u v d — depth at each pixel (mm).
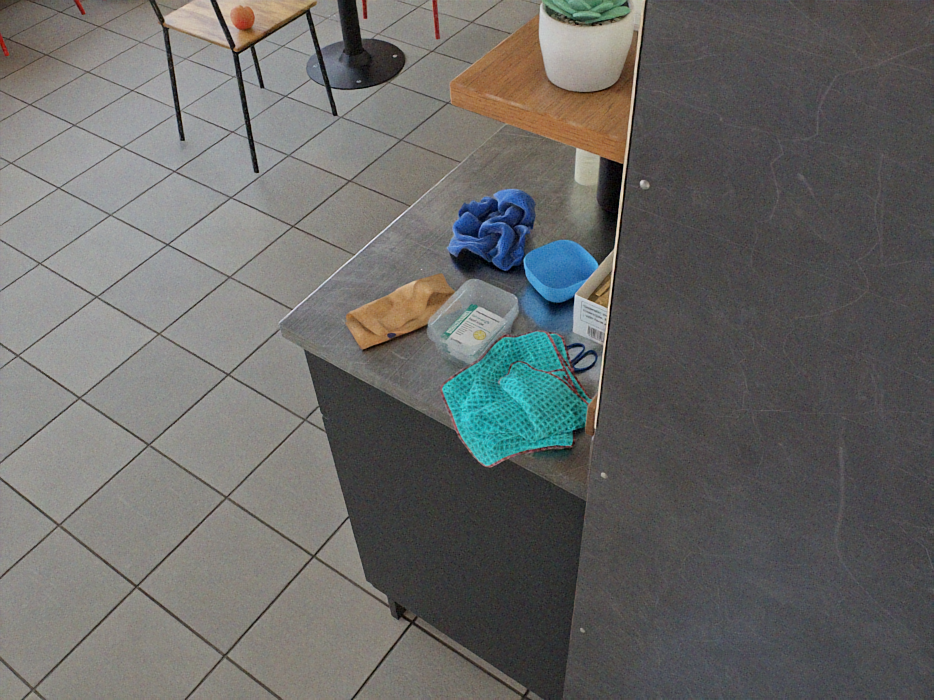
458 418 1162
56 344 2584
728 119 606
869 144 557
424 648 1898
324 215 2945
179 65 3690
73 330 2621
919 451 696
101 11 4079
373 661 1883
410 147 3196
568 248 1342
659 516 982
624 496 998
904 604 827
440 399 1189
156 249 2863
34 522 2161
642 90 633
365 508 1614
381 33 3800
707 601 1038
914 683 898
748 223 653
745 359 745
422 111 3358
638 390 859
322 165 3143
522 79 788
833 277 639
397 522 1564
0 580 2054
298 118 3363
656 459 915
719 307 725
